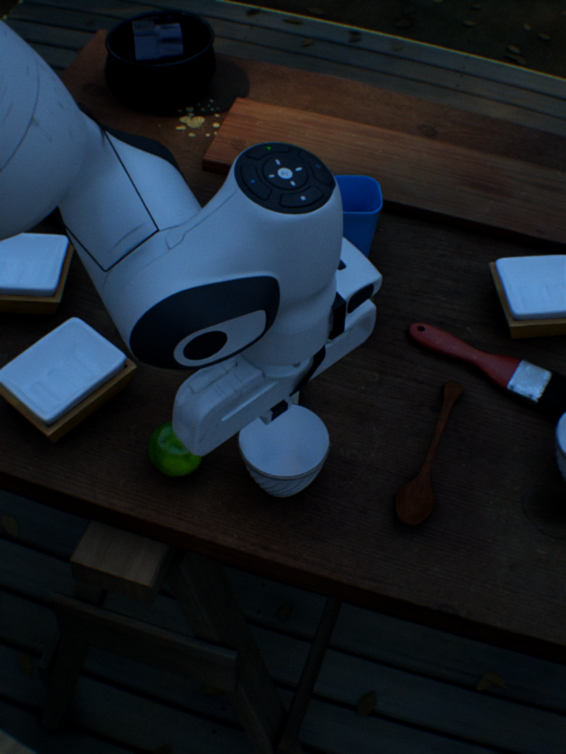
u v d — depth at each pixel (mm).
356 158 1397
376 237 1331
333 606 1571
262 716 1388
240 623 1291
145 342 748
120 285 750
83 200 776
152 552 1078
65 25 2997
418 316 1250
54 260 1241
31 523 1952
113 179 772
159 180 781
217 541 1051
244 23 3033
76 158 578
